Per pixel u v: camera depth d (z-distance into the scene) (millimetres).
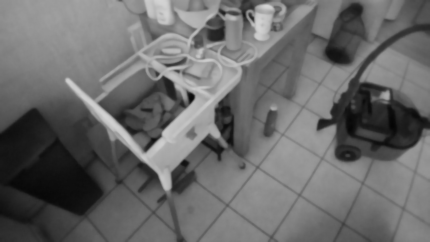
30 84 1005
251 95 1154
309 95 1875
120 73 1018
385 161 1525
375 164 1516
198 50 998
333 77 1988
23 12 835
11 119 999
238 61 996
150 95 1176
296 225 1320
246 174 1513
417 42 2312
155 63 1011
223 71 1004
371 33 2221
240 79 1064
